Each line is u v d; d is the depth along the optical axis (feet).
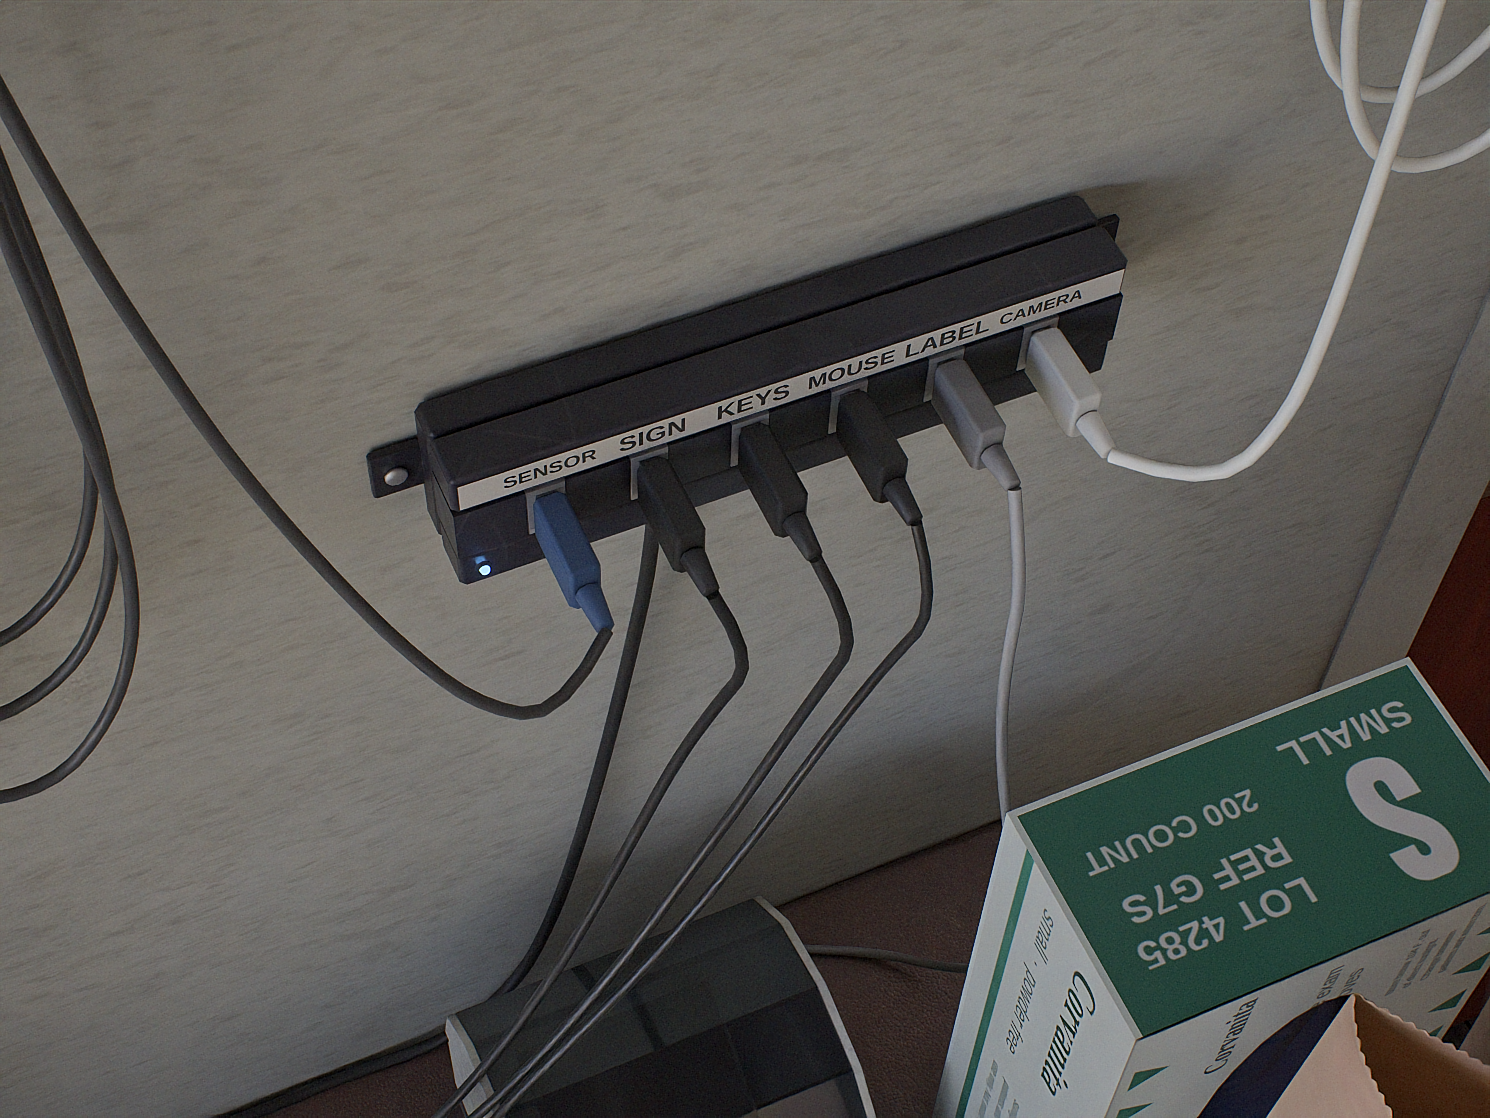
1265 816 2.060
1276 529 2.686
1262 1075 2.253
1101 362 2.078
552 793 2.467
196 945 2.406
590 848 2.599
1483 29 2.089
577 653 2.273
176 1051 2.567
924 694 2.643
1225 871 2.029
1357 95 1.806
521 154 1.711
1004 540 2.447
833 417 1.971
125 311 1.365
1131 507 2.504
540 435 1.854
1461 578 3.522
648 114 1.734
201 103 1.551
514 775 2.405
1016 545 1.944
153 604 1.942
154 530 1.869
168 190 1.598
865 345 1.916
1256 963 1.981
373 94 1.607
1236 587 2.761
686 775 2.559
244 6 1.504
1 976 2.297
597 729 2.402
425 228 1.730
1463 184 2.277
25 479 1.762
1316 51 2.012
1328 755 2.097
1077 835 2.045
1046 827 2.049
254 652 2.053
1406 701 2.131
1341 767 2.090
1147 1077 2.028
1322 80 2.049
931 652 2.572
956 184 1.950
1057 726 2.855
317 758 2.227
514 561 1.942
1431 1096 1.605
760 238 1.899
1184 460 2.473
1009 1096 2.323
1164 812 2.060
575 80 1.676
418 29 1.579
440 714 2.256
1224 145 2.063
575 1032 2.280
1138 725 2.952
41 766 2.054
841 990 2.847
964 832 2.987
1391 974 2.092
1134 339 2.248
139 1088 2.599
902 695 2.623
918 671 2.594
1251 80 2.006
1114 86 1.935
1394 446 2.647
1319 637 2.972
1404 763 2.094
